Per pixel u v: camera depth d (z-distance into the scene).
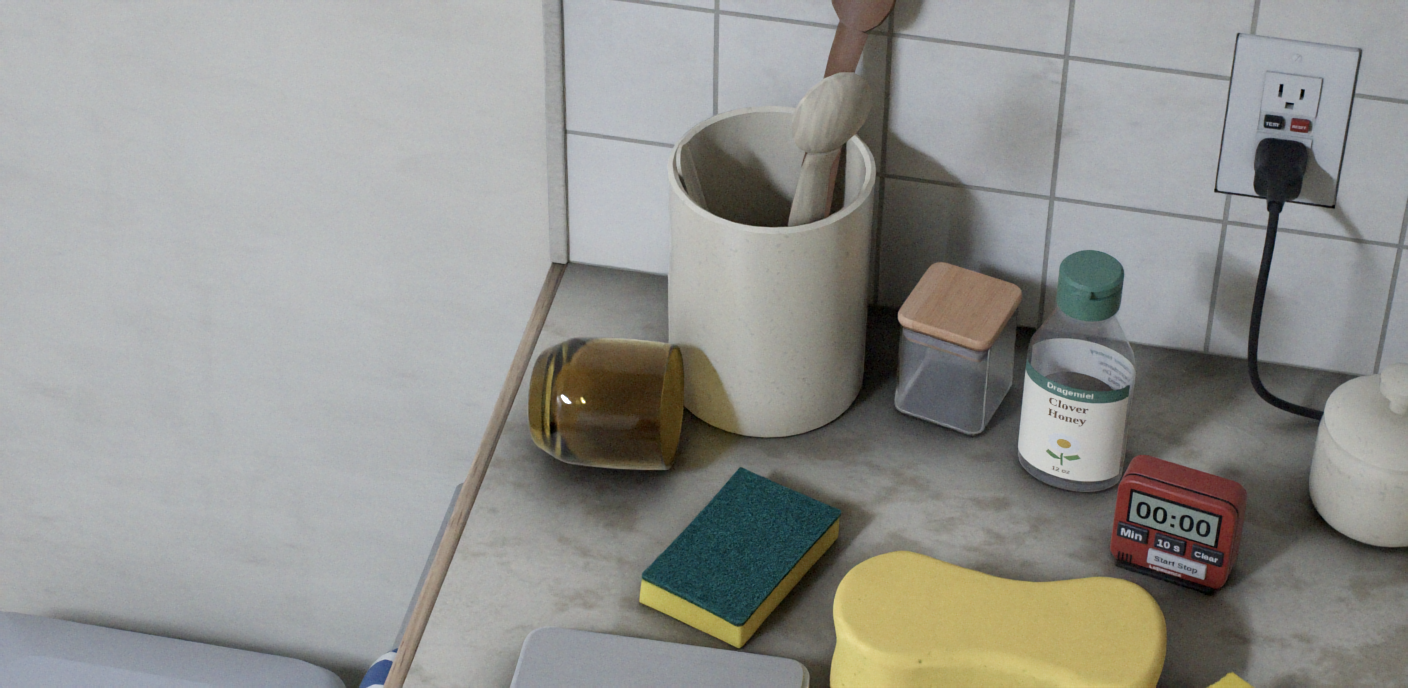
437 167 2.070
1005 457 1.954
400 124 2.053
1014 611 1.773
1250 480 1.941
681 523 1.907
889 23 1.916
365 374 2.205
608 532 1.900
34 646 2.310
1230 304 2.001
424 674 1.811
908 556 1.807
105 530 2.366
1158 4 1.867
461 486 2.136
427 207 2.094
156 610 2.413
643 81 1.984
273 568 2.355
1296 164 1.896
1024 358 2.025
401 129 2.055
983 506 1.921
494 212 2.084
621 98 1.996
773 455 1.953
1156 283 2.002
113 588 2.407
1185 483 1.843
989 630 1.762
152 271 2.184
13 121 2.121
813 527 1.873
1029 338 2.040
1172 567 1.868
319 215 2.118
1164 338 2.030
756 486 1.898
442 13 1.987
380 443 2.246
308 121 2.067
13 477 2.350
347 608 2.366
